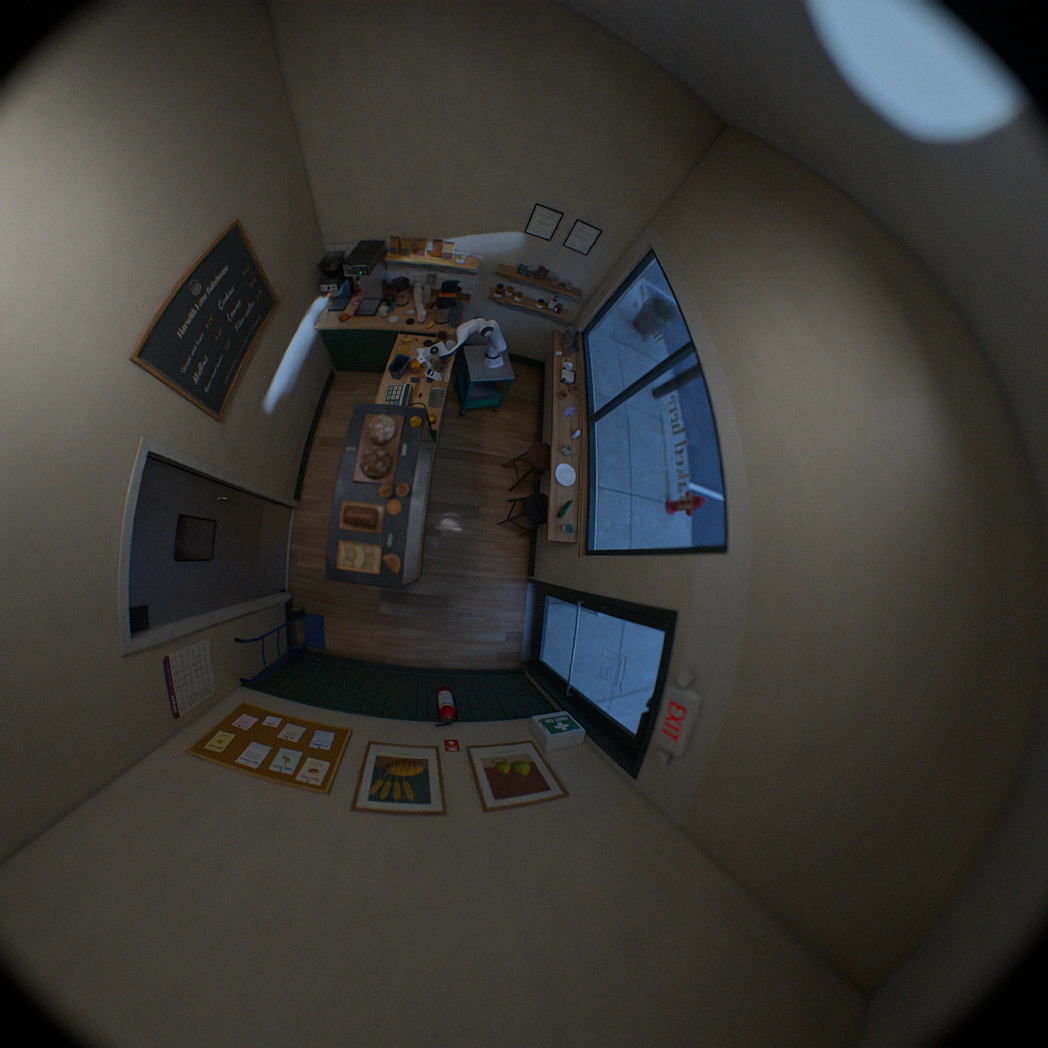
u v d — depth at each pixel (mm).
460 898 380
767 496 718
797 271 381
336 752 1044
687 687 940
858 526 368
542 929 274
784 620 587
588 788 1040
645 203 940
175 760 393
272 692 1341
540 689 2441
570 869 517
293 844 391
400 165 742
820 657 421
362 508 1374
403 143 589
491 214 1243
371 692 1933
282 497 2067
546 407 3163
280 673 1682
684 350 1140
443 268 1820
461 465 3045
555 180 910
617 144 569
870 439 316
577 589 2100
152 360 408
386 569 1453
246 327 939
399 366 2017
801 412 543
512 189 1012
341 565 1371
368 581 1415
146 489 567
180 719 578
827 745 292
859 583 349
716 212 589
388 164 715
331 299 1831
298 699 1410
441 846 614
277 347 1375
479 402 2940
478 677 2695
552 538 2133
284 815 496
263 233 647
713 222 635
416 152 669
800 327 459
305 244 1050
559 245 1517
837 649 374
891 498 269
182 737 526
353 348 2251
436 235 1424
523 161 782
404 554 1491
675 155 526
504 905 366
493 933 260
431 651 2762
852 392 345
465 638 2885
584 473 2212
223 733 726
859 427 345
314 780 765
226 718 845
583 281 1896
